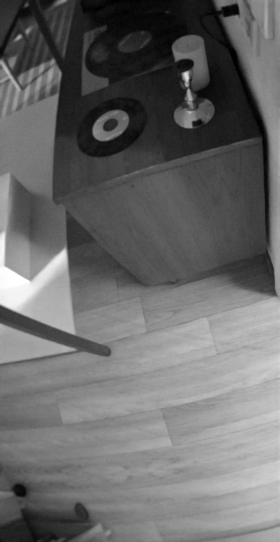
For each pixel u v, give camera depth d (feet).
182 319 4.500
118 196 2.465
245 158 2.594
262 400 4.112
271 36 1.621
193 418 3.987
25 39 6.519
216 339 4.410
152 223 2.954
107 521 3.254
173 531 3.296
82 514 3.204
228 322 4.503
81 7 2.996
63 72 2.761
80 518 3.211
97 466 3.602
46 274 3.897
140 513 3.371
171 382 4.161
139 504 3.429
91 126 2.467
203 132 2.440
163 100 2.569
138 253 3.344
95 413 3.915
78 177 2.288
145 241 3.185
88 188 2.260
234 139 2.417
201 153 2.380
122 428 3.865
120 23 3.021
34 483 3.337
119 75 2.681
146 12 3.094
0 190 3.711
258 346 4.389
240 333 4.450
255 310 4.575
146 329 4.425
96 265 4.753
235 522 3.413
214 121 2.481
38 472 3.428
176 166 2.412
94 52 2.831
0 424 3.646
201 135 2.429
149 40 2.871
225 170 2.645
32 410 3.821
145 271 3.762
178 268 3.972
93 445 3.724
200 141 2.408
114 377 4.139
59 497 3.309
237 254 4.149
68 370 4.122
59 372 4.098
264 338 4.432
